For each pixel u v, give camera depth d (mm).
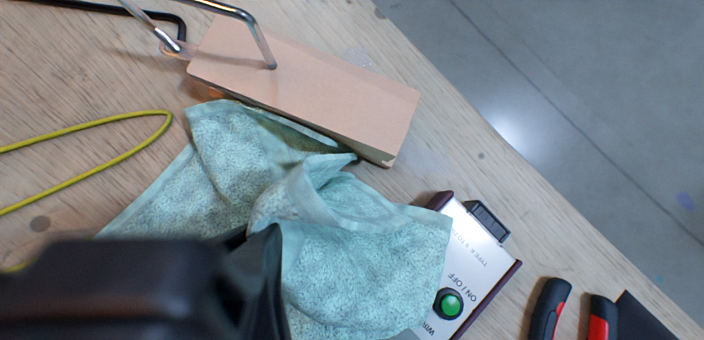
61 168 242
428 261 222
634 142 1324
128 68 257
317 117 207
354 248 219
